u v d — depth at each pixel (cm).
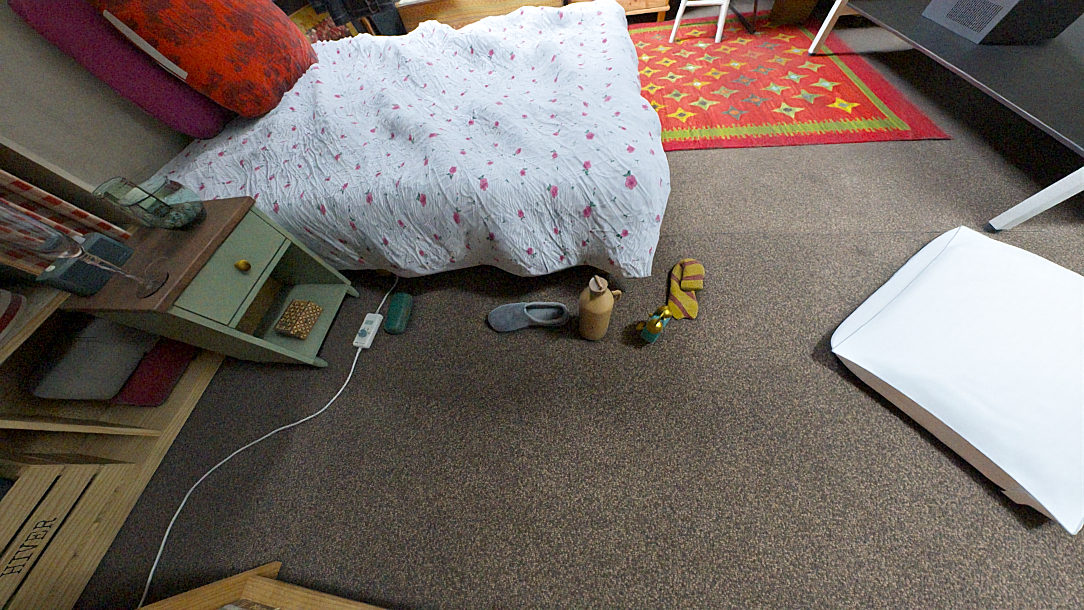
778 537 57.3
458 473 72.5
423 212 71.7
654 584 56.6
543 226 70.4
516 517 66.0
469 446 75.4
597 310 68.7
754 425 68.3
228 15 95.5
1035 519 52.1
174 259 58.4
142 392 84.6
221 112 109.3
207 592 52.5
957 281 67.1
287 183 83.1
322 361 91.4
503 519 66.2
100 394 75.7
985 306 61.1
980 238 75.6
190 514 75.9
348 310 104.8
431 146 71.6
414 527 67.7
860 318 73.2
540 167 67.1
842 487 59.7
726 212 102.8
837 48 152.1
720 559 57.0
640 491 65.1
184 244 60.7
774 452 64.9
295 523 71.4
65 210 62.6
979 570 50.1
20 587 62.4
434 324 96.2
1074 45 90.6
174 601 47.8
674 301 85.7
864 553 54.0
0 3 71.9
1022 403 52.4
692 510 61.9
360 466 76.5
